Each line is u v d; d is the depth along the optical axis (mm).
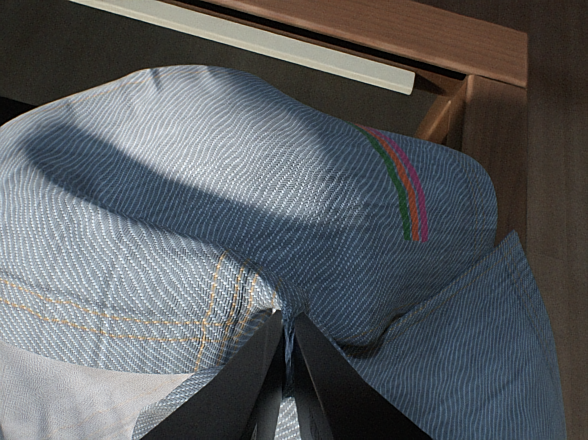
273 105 179
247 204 153
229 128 166
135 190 169
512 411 200
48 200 136
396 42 289
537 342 221
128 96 182
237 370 91
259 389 84
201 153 162
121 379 183
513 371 206
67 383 182
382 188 164
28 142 163
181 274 122
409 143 199
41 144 164
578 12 1747
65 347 132
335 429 73
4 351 182
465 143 264
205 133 165
